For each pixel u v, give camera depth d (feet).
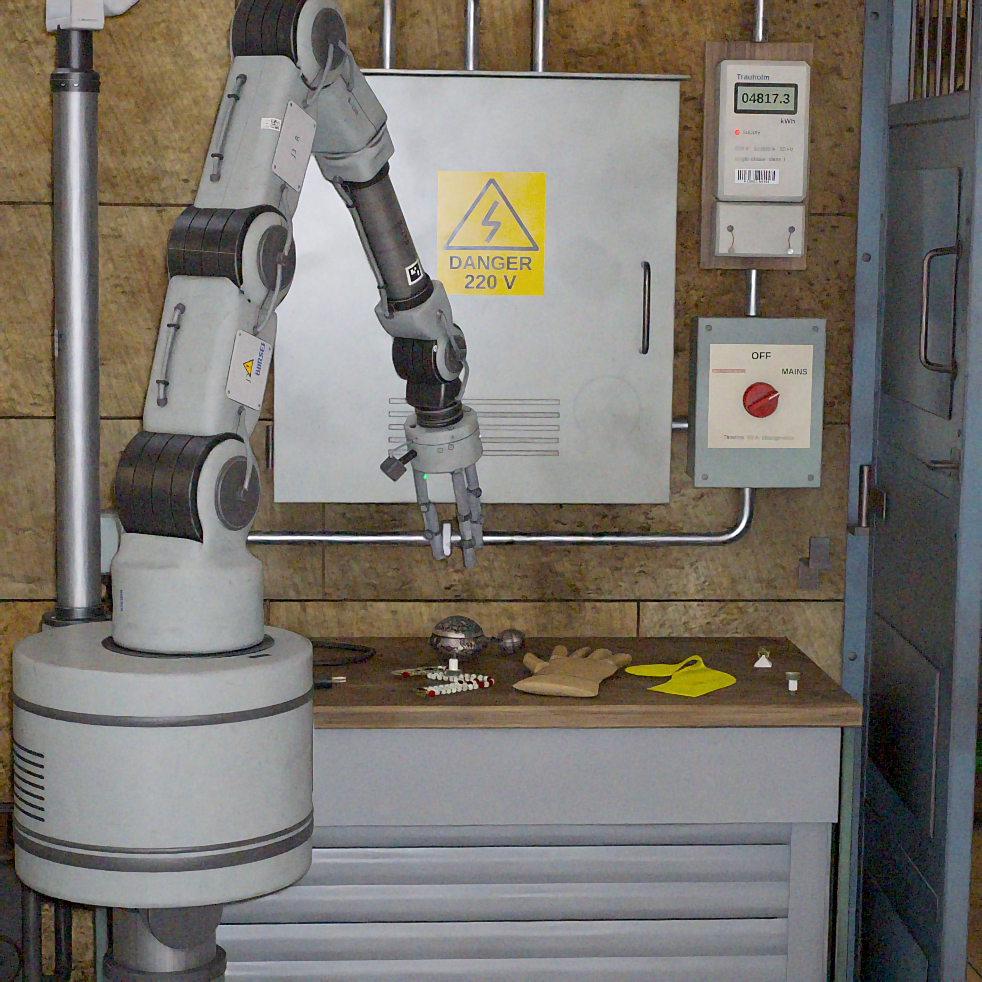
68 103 9.004
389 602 11.423
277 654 8.630
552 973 10.392
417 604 11.432
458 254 10.661
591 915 10.416
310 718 8.776
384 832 10.308
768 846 10.452
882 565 11.063
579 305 10.738
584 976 10.406
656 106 10.650
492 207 10.646
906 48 10.970
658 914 10.440
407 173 10.597
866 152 11.293
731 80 10.983
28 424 11.166
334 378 10.689
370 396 10.713
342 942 10.295
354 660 10.762
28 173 11.006
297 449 10.717
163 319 8.775
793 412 11.136
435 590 11.421
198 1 10.968
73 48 8.994
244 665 8.421
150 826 8.309
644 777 10.033
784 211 11.109
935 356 9.883
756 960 10.478
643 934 10.404
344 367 10.686
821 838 10.253
